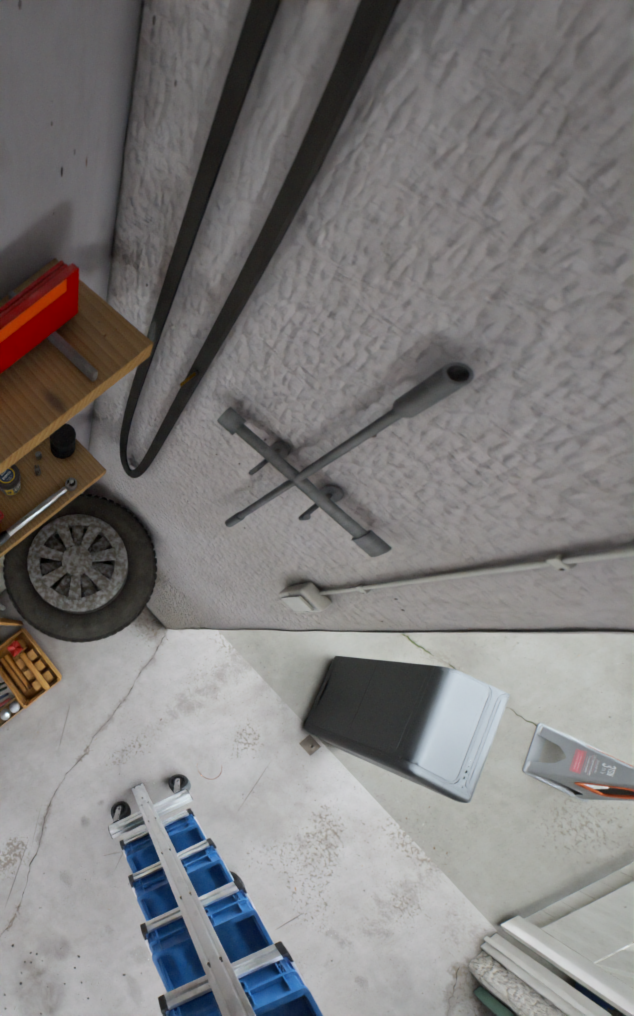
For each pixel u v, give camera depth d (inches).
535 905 51.75
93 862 60.08
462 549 14.16
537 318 9.05
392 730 44.80
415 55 8.03
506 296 9.18
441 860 54.14
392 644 60.66
